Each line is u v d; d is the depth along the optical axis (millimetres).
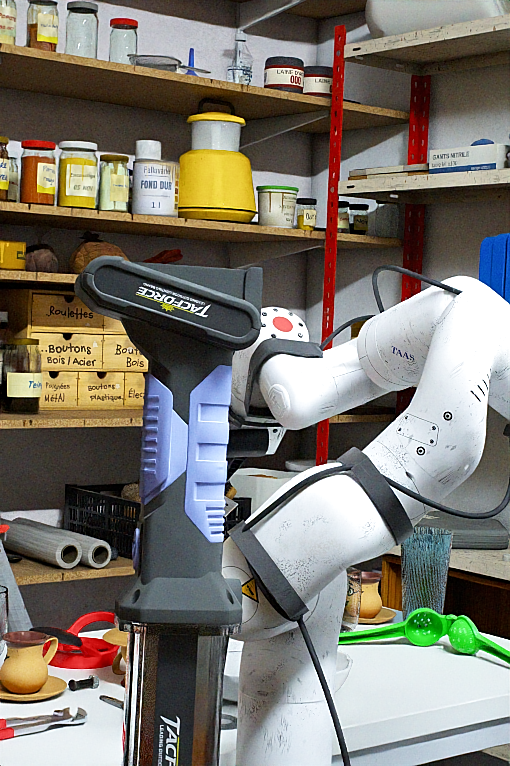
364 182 3454
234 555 1279
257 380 1631
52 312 3386
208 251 3906
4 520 3427
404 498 1285
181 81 3274
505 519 3523
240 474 3736
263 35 3977
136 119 3733
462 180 3195
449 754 1882
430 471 1270
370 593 2354
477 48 3483
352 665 2057
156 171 3268
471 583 3554
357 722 1765
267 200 3518
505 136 3527
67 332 3414
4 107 3492
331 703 1208
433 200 3692
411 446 1272
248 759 1356
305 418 1582
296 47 4054
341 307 4012
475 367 1243
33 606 3631
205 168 3406
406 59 3667
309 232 3542
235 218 3427
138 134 3740
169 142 3803
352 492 1234
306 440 4131
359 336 1496
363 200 3941
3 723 1671
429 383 1265
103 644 2061
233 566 1277
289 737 1340
